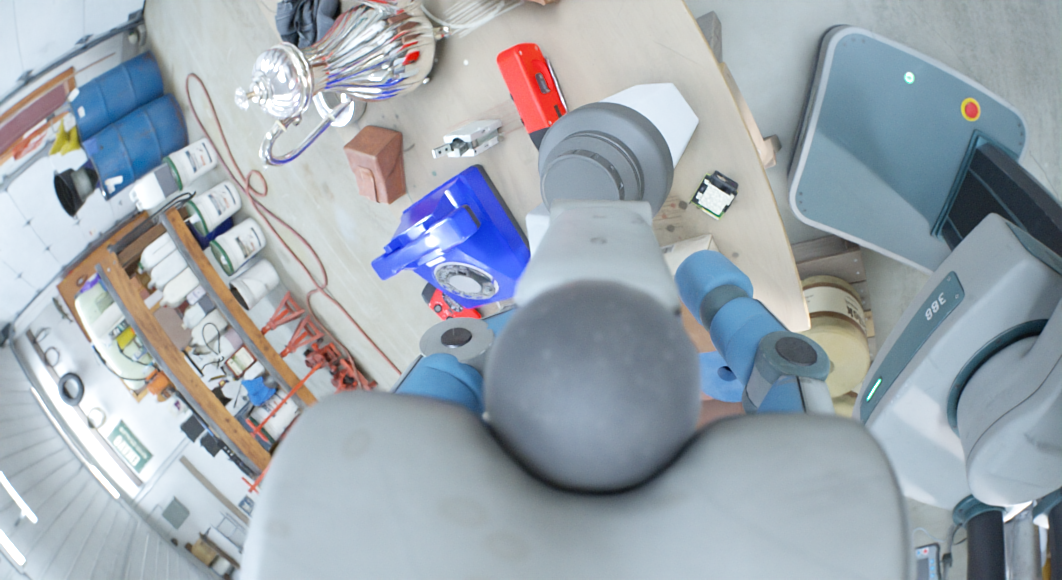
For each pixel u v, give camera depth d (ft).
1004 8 1.117
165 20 5.313
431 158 1.853
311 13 1.389
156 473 16.334
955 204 1.834
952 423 0.835
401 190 2.044
